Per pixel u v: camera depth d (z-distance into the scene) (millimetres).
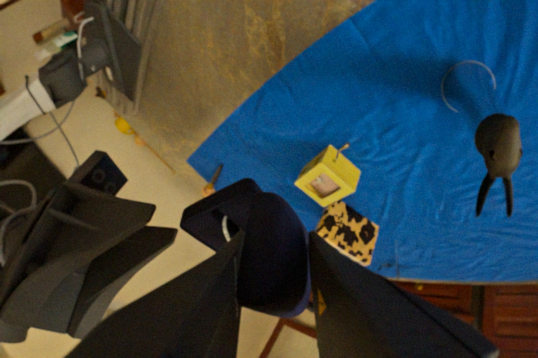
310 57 214
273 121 322
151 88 400
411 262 427
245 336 1354
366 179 318
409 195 293
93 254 90
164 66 328
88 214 105
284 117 305
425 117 196
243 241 90
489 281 322
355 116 246
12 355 403
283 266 75
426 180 256
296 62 227
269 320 1512
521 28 74
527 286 358
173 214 1196
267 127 338
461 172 214
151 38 277
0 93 510
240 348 1308
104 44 258
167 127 500
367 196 345
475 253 293
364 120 244
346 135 276
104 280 113
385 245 429
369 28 158
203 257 1276
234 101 327
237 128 375
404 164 259
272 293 68
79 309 100
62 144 801
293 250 82
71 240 93
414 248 383
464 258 320
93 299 105
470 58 124
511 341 304
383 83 195
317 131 296
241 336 1334
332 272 57
